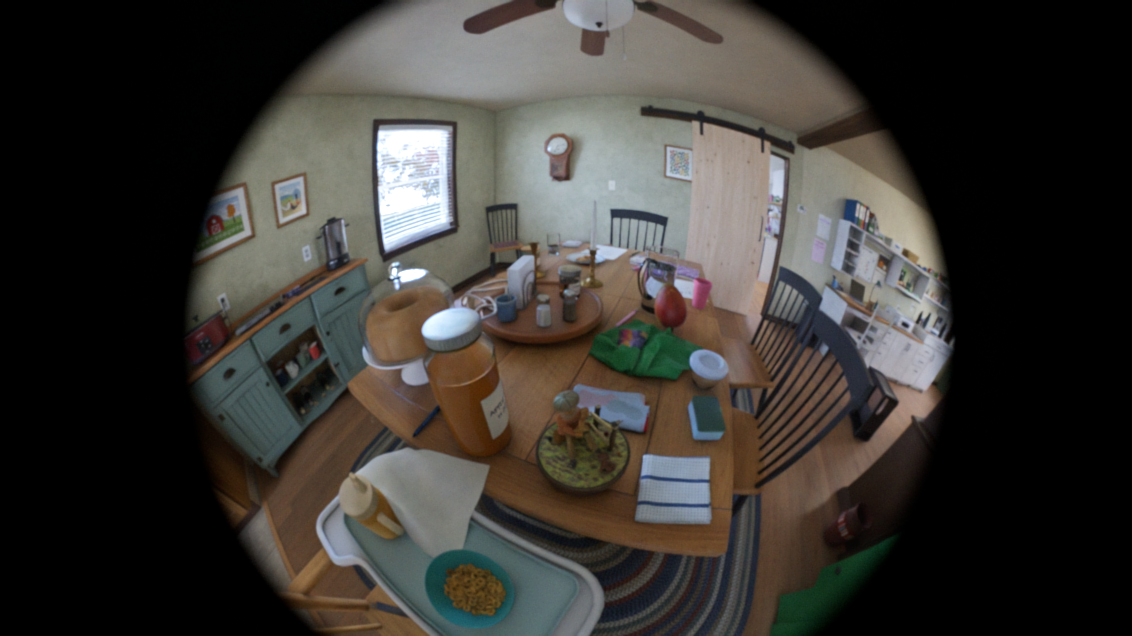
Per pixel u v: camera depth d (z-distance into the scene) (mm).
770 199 3584
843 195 1214
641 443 446
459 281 2991
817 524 589
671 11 284
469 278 3137
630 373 604
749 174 1748
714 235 2311
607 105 1966
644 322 814
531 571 244
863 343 1298
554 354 673
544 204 2954
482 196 2882
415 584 186
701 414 454
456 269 2883
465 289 3031
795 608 257
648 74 1217
